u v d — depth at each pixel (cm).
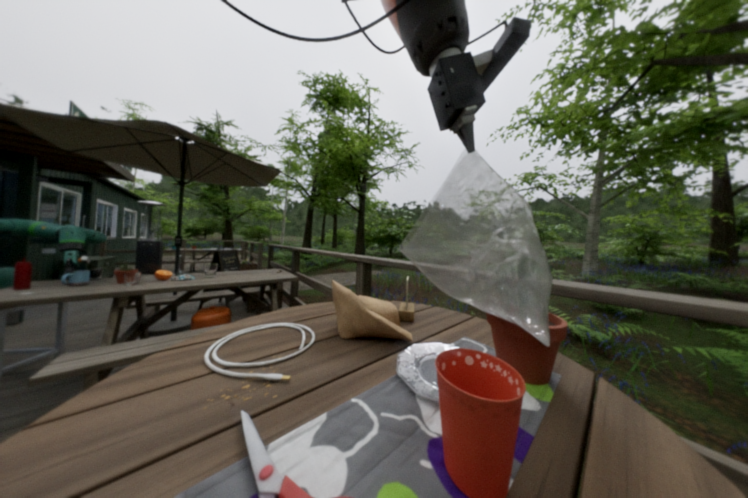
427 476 18.6
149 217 958.7
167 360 34.7
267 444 21.1
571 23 787.3
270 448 20.6
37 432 21.5
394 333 42.2
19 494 16.4
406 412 25.6
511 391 19.8
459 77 31.4
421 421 24.3
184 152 251.4
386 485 17.8
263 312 304.6
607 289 57.5
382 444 21.4
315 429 22.9
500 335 33.9
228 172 318.0
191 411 24.7
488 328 52.9
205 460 19.4
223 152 265.2
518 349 31.8
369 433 22.6
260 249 517.2
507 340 32.9
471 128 33.7
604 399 29.1
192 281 169.6
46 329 228.9
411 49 34.0
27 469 18.1
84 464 18.7
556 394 29.8
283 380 30.7
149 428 22.4
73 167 372.4
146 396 26.8
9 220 144.7
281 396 27.6
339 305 46.2
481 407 16.1
